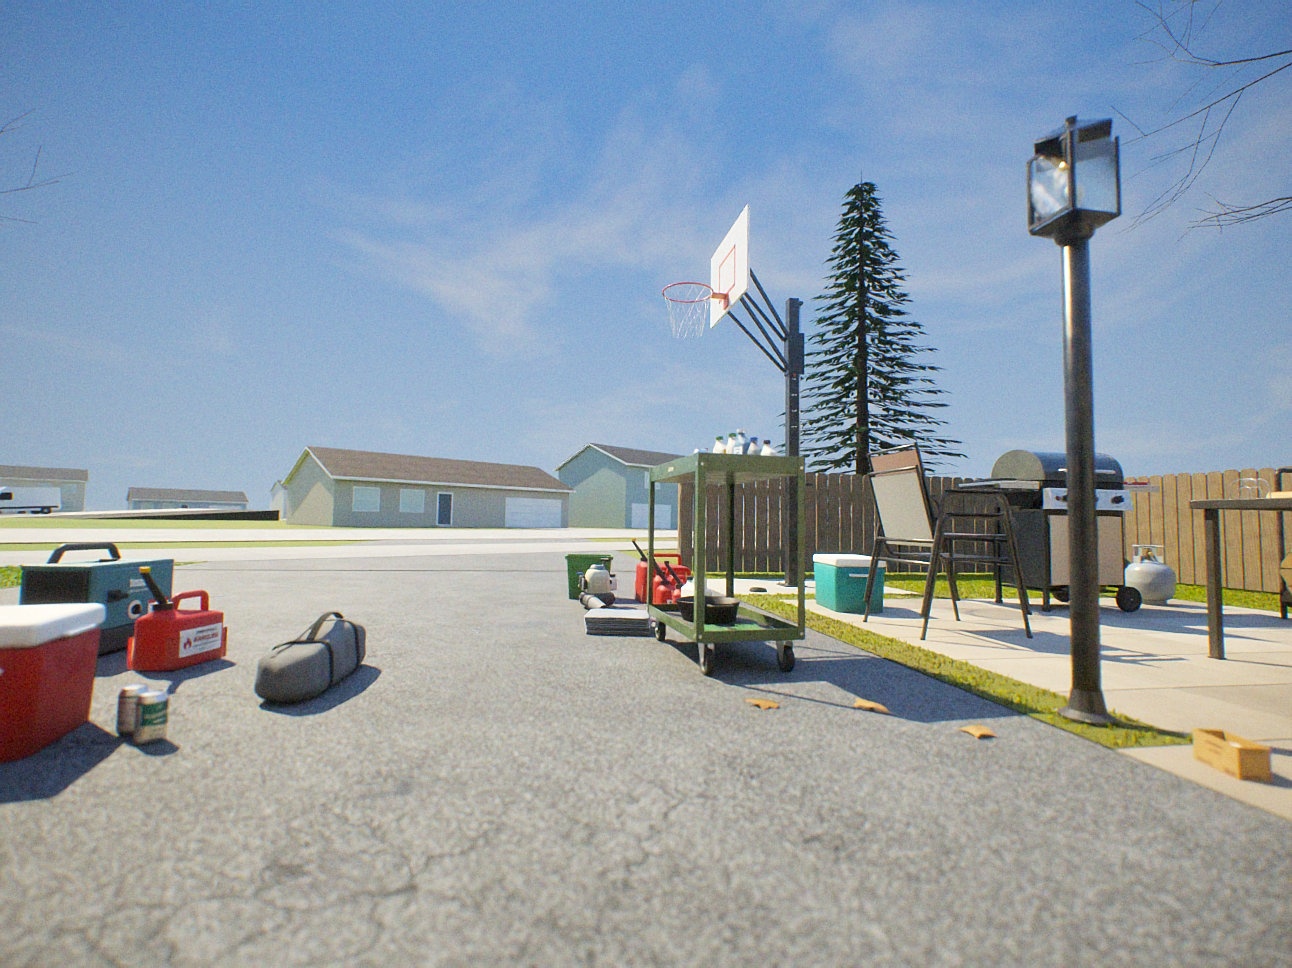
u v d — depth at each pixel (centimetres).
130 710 156.5
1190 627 361.4
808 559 700.8
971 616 390.8
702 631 226.6
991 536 320.3
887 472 341.6
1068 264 190.2
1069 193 183.8
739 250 538.3
